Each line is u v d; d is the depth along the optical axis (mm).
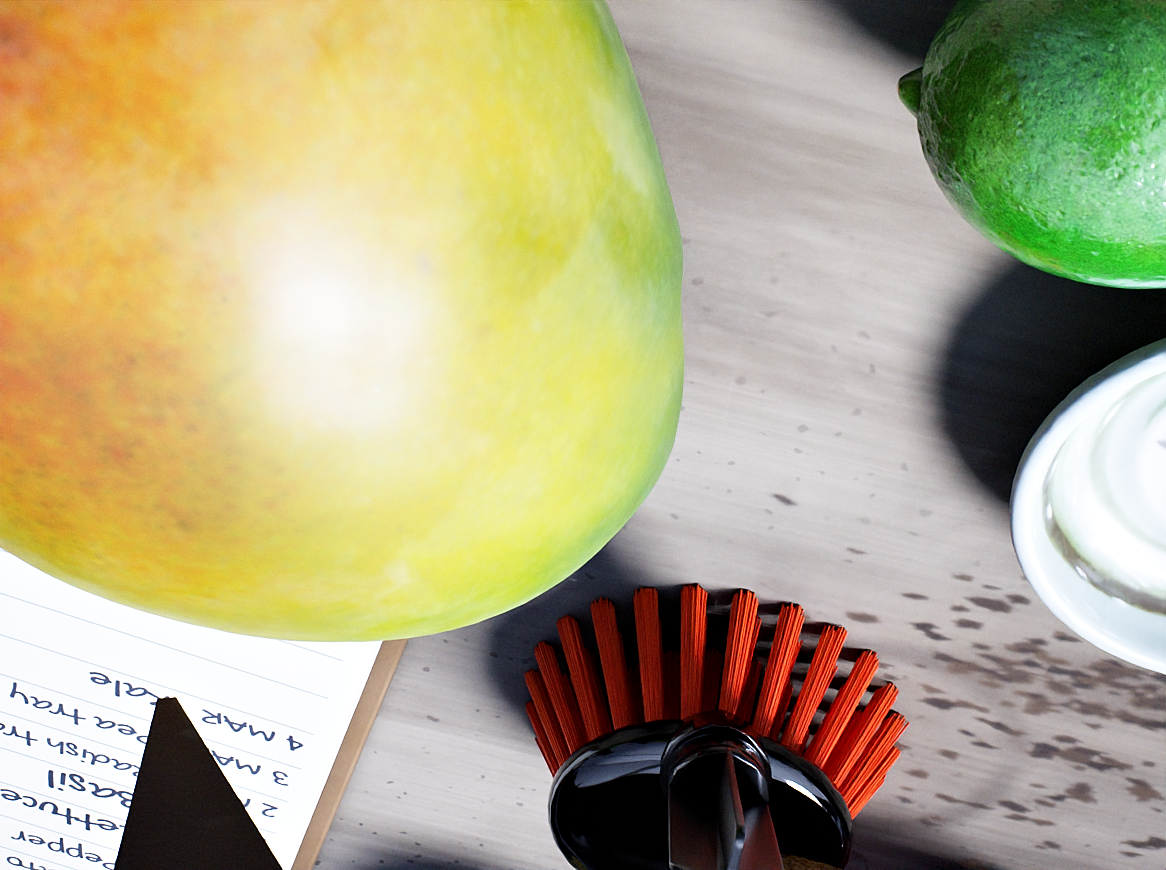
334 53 214
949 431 365
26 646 441
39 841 497
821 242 339
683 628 401
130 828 122
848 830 398
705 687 412
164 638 431
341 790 469
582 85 242
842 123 321
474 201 227
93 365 220
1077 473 349
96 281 214
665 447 285
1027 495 338
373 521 242
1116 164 255
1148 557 363
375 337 225
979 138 265
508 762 457
